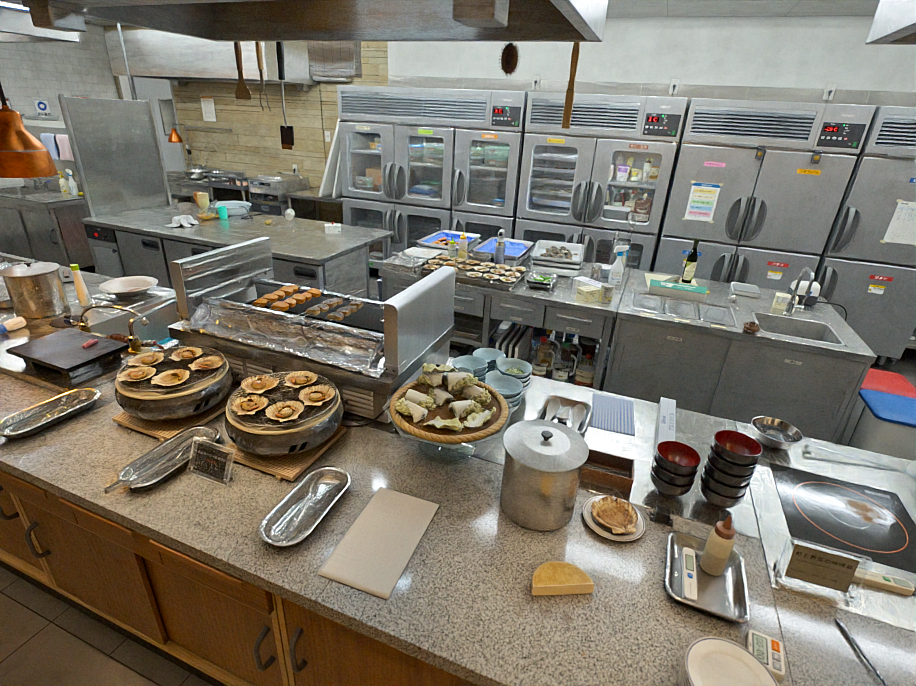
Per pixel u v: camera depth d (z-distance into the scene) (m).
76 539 1.508
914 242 3.563
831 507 1.367
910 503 1.398
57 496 1.388
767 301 2.958
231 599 1.320
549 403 1.748
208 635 1.461
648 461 1.517
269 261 2.162
